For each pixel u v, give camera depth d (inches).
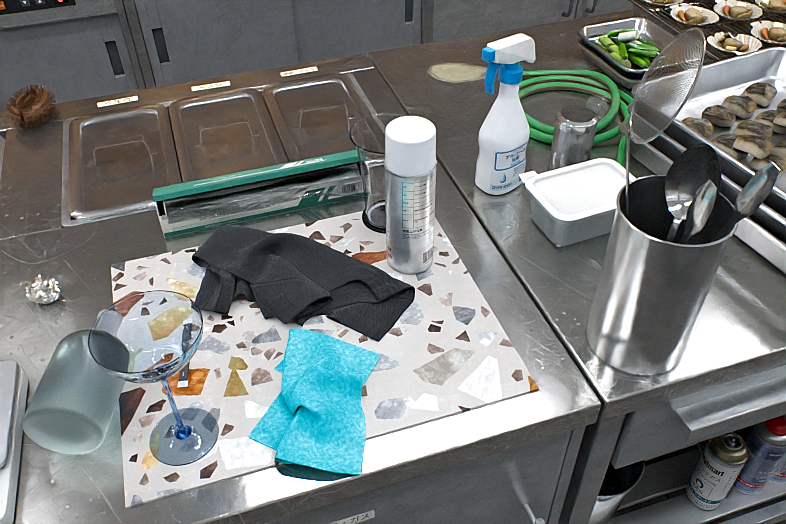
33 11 82.27
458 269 39.59
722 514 54.42
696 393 35.89
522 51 39.49
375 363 34.65
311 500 30.36
